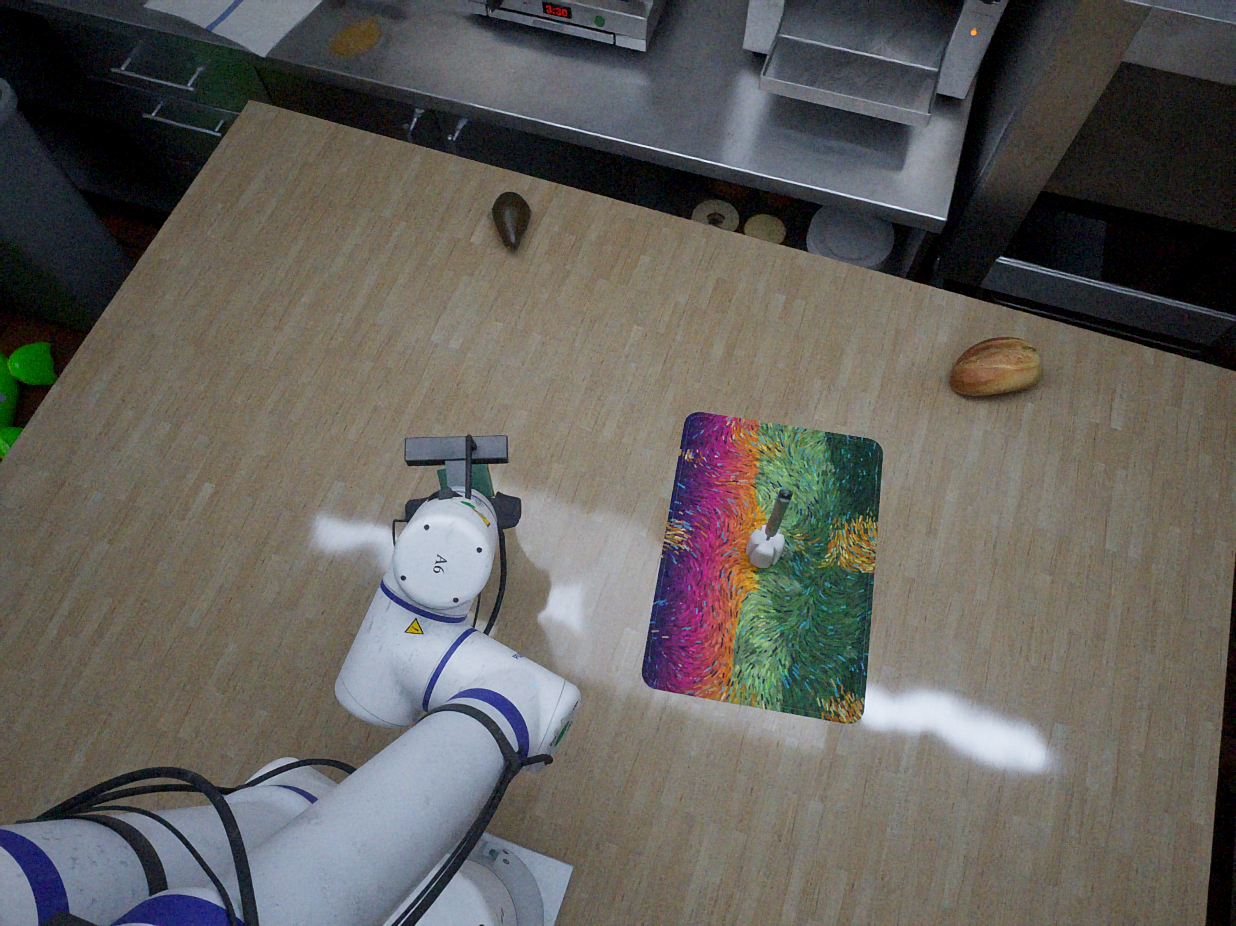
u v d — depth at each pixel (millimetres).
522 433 1425
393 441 1421
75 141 2571
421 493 1384
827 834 1184
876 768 1217
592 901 1153
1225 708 2053
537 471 1398
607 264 1556
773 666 1273
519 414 1439
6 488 1392
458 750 731
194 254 1570
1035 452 1406
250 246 1576
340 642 1291
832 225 1950
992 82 1656
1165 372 1463
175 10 1722
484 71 1656
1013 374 1380
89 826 588
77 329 2452
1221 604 1306
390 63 1666
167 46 1775
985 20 1433
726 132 1593
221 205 1613
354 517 1369
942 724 1240
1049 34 1255
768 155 1571
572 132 1606
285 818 841
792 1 1563
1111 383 1455
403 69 1660
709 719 1245
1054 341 1488
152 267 1559
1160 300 1573
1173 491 1378
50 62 2214
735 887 1159
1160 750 1224
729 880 1162
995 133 1466
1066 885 1157
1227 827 1950
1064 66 1223
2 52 2229
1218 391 1448
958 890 1156
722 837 1183
